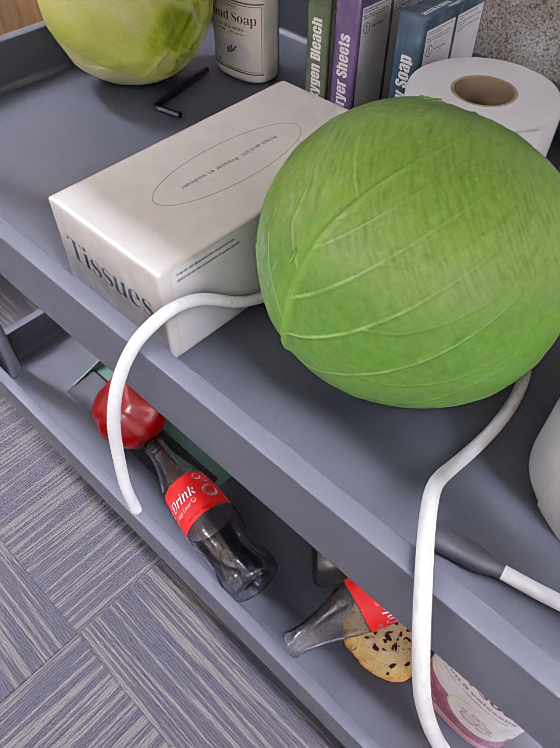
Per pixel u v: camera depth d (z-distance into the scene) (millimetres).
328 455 367
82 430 776
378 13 506
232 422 327
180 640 801
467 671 291
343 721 533
